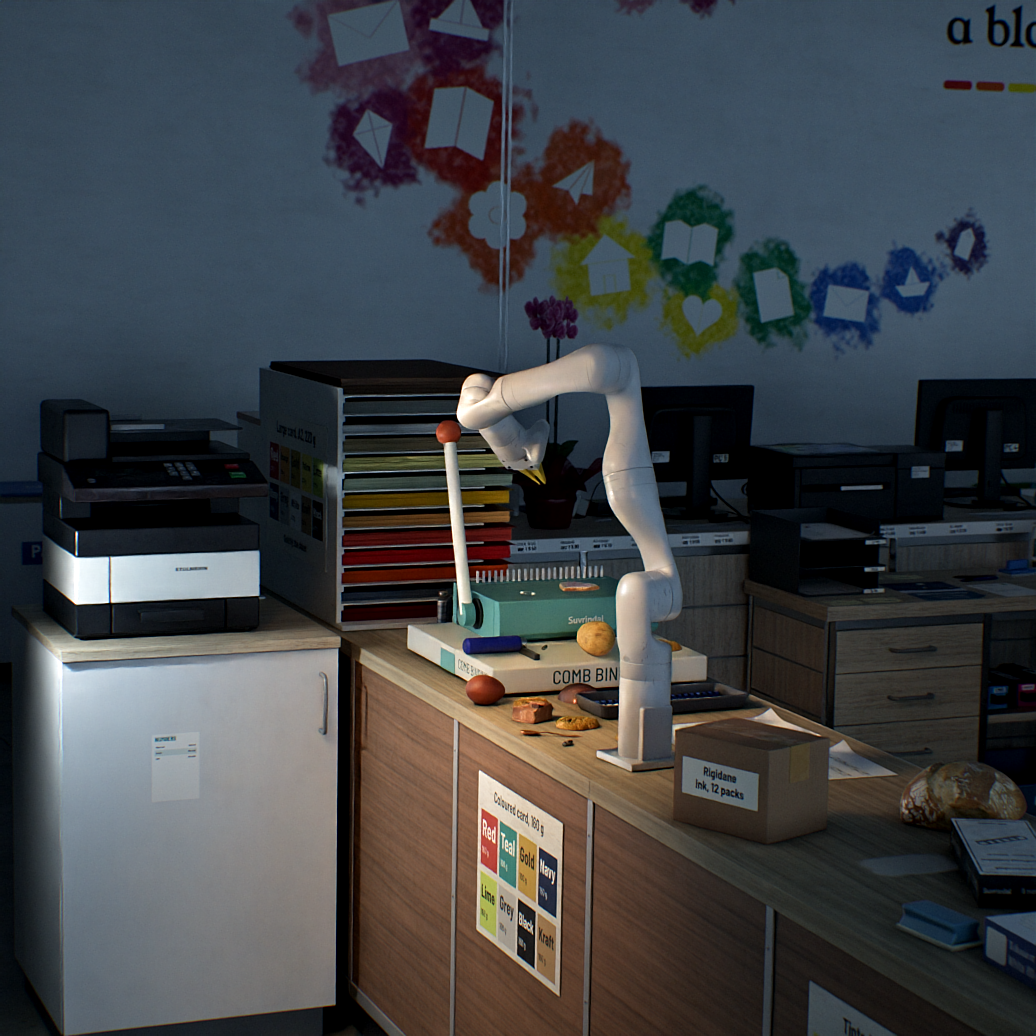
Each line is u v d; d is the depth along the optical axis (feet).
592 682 15.986
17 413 31.736
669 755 13.963
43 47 31.272
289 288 32.906
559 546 22.279
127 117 31.791
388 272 33.407
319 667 17.350
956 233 36.715
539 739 14.585
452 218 33.655
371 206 33.196
